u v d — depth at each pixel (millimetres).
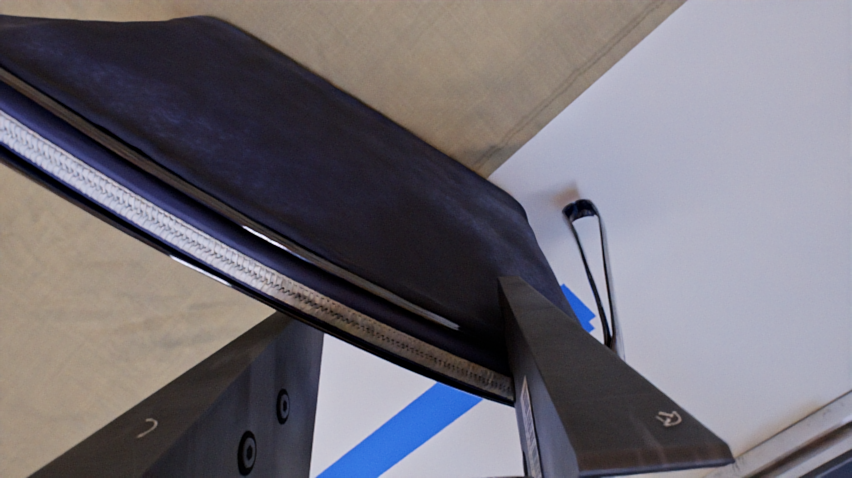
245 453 95
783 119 251
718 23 232
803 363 317
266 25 228
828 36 235
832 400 331
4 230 269
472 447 344
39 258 276
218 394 89
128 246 274
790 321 303
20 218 266
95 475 67
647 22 230
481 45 233
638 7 227
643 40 234
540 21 229
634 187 265
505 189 265
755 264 286
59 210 265
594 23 230
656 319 301
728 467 350
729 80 243
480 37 232
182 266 280
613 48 235
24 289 285
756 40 235
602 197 267
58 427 329
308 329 143
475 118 248
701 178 264
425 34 231
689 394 327
